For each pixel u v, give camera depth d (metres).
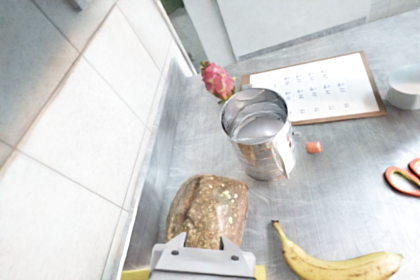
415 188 0.361
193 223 0.372
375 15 1.813
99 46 0.445
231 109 0.435
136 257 0.410
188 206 0.399
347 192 0.394
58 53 0.357
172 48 0.767
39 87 0.319
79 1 0.397
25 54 0.309
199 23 1.716
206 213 0.374
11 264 0.254
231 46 1.850
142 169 0.485
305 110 0.521
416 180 0.361
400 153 0.399
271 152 0.382
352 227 0.362
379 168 0.398
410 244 0.325
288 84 0.588
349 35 0.618
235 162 0.513
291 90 0.573
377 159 0.407
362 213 0.368
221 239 0.249
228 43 1.831
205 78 0.619
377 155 0.411
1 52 0.282
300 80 0.581
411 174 0.375
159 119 0.570
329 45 0.624
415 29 0.548
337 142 0.453
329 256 0.351
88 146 0.379
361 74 0.523
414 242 0.324
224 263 0.155
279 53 0.683
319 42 0.646
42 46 0.334
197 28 1.747
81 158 0.362
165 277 0.127
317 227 0.379
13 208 0.265
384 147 0.415
